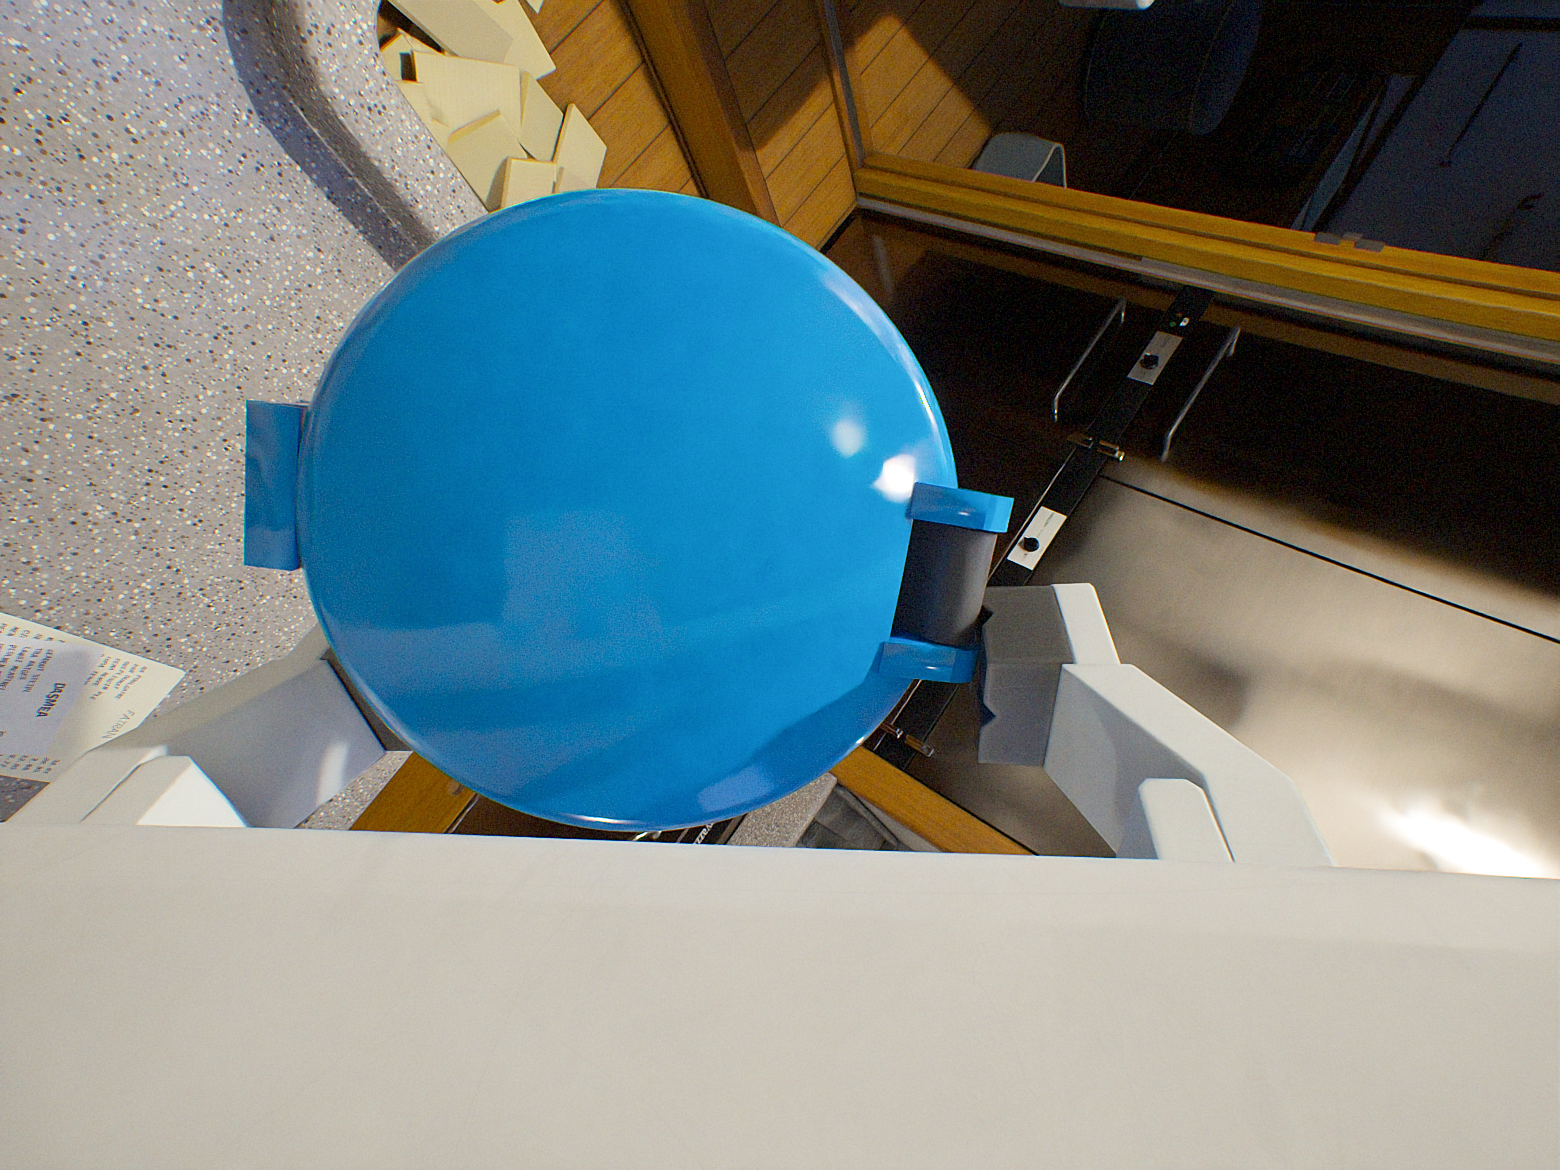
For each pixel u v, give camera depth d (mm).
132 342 324
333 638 81
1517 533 1119
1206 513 1261
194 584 383
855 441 83
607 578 79
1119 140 2864
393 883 59
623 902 56
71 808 78
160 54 296
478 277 74
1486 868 960
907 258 1711
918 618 94
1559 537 1103
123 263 312
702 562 80
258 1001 52
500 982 52
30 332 301
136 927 58
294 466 78
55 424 318
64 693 361
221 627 402
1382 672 1086
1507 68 2802
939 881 56
